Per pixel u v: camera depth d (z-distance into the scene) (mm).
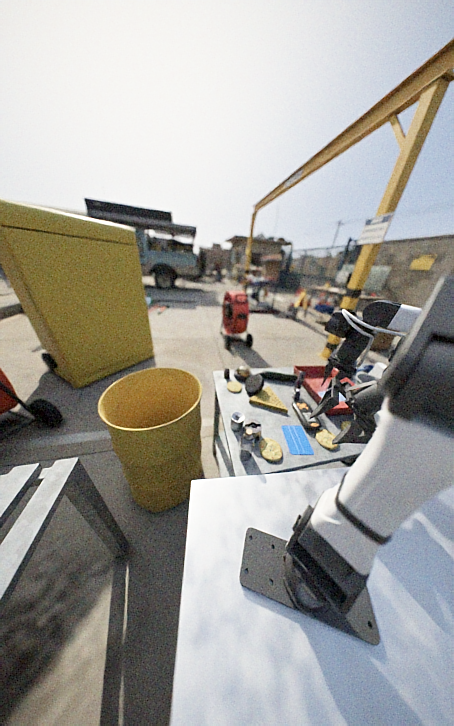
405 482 150
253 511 352
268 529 330
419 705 205
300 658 223
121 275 1545
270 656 222
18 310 2965
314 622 247
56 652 524
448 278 150
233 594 262
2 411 1015
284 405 656
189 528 321
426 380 128
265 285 4779
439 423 146
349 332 507
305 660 222
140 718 459
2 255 1164
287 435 559
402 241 4899
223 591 263
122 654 531
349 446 545
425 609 265
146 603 612
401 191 1623
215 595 259
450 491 422
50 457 1006
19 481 388
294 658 223
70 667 507
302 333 3439
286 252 10459
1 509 345
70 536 738
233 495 374
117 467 991
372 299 3123
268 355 2436
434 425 142
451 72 1277
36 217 1045
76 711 460
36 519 337
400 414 142
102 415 591
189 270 6545
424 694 210
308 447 528
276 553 296
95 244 1324
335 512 201
